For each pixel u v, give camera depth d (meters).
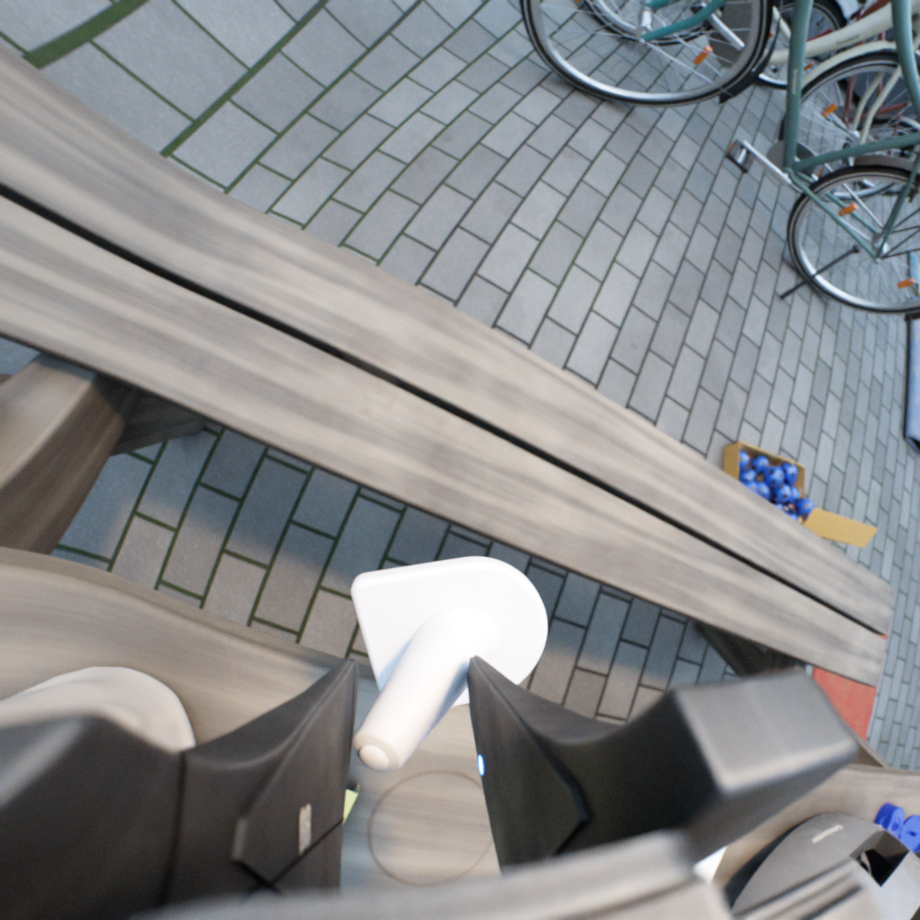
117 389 0.356
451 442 0.512
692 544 0.705
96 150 0.310
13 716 0.094
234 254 0.367
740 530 0.764
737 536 0.759
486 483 0.534
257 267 0.384
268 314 0.398
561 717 0.082
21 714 0.096
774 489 1.341
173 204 0.332
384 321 0.469
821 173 1.256
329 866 0.074
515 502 0.554
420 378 0.493
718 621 0.730
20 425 0.302
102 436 0.361
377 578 0.136
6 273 0.284
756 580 0.781
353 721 0.110
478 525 0.528
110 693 0.121
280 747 0.054
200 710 0.162
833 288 1.633
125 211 0.315
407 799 0.213
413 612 0.144
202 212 0.345
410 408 0.487
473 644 0.143
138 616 0.149
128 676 0.138
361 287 0.453
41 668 0.129
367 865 0.198
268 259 0.390
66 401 0.315
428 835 0.217
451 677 0.129
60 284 0.294
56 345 0.292
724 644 1.145
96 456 0.363
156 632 0.153
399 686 0.116
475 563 0.149
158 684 0.148
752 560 0.779
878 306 1.601
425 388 0.496
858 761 0.740
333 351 0.452
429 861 0.216
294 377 0.417
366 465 0.461
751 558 0.776
